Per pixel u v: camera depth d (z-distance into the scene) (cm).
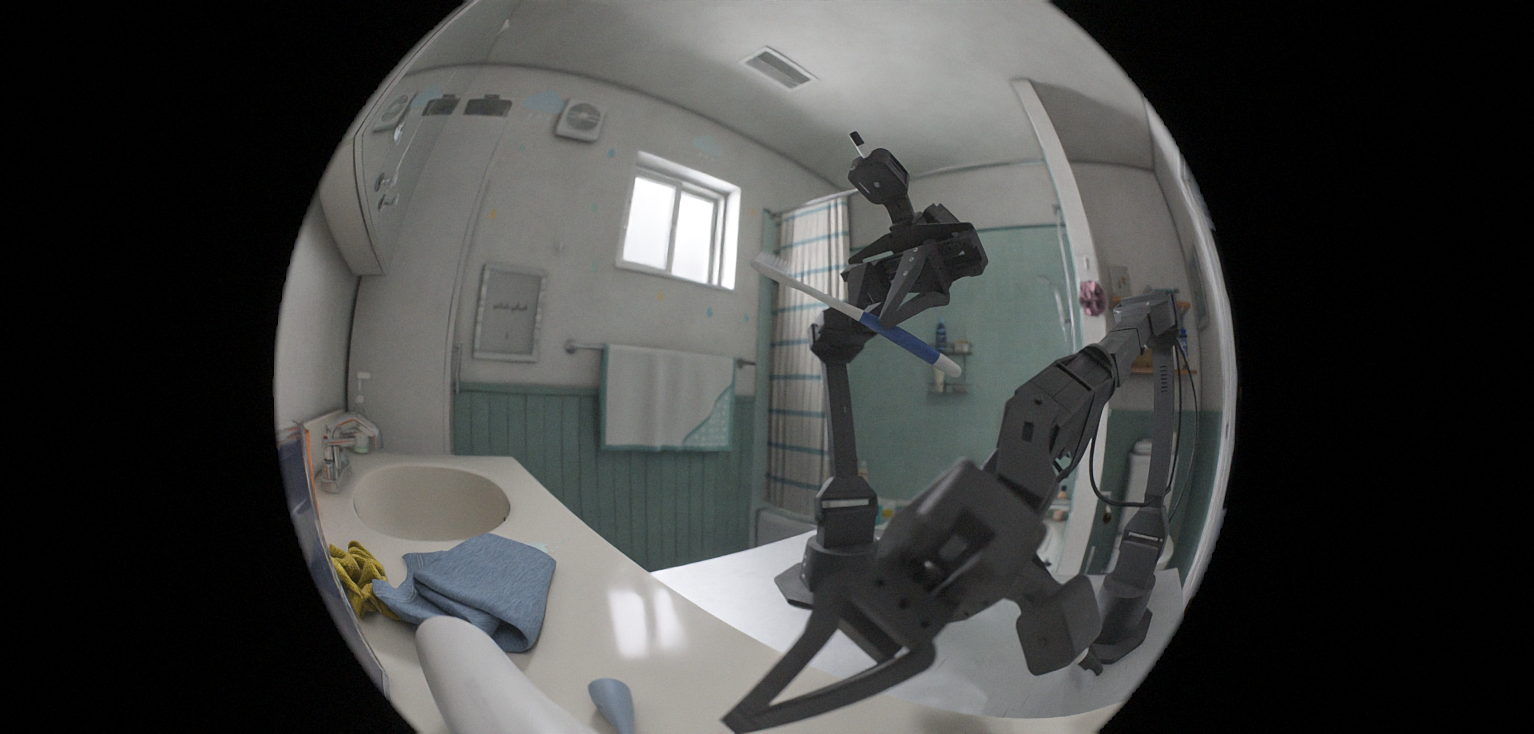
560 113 126.6
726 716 11.5
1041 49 64.8
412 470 56.2
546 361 136.8
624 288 158.2
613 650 21.6
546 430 136.6
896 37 101.7
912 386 230.5
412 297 67.5
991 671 31.5
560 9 71.9
